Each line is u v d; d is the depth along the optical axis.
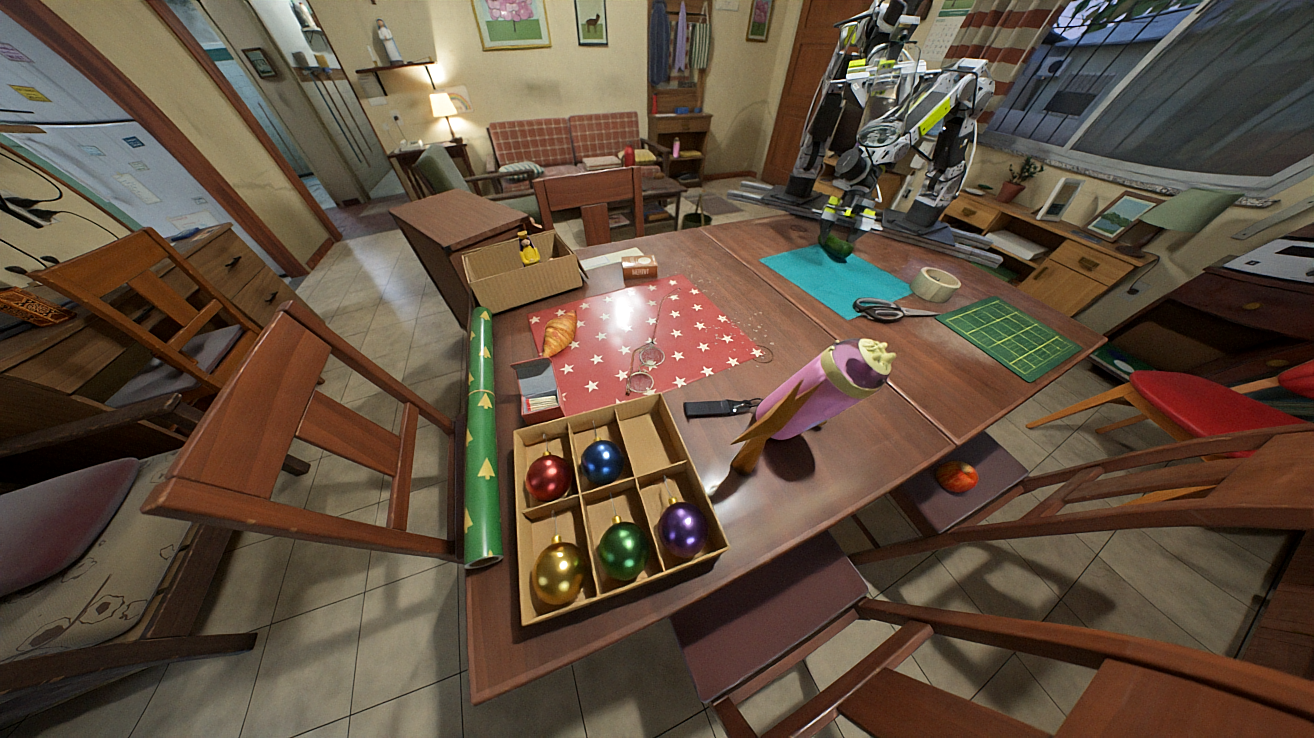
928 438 0.424
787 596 0.538
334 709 0.696
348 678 0.742
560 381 0.508
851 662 0.766
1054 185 1.535
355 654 0.780
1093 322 1.549
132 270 0.769
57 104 1.295
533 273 0.618
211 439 0.286
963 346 0.561
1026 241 1.693
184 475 0.253
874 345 0.284
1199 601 0.788
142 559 0.626
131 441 0.842
